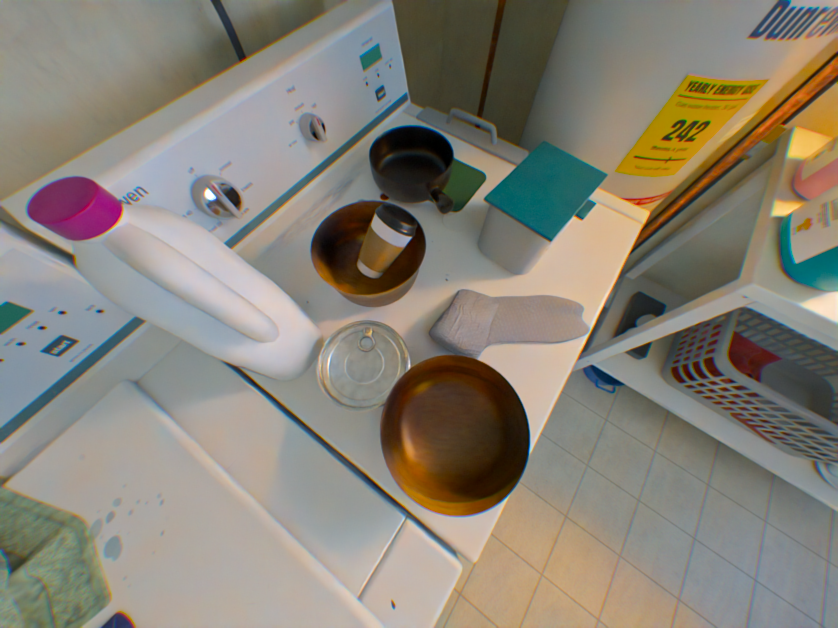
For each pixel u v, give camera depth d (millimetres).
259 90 416
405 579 320
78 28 376
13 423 360
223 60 519
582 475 1175
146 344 423
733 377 784
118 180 342
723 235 940
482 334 390
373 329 390
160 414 368
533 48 855
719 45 390
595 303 460
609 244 507
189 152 383
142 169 354
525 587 1031
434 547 332
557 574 1047
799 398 1013
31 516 317
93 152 347
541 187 401
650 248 1119
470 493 315
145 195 366
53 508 321
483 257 492
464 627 987
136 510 324
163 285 197
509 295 464
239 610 292
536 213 382
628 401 1295
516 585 1033
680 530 1106
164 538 314
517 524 1106
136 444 351
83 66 396
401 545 332
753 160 765
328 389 357
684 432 1247
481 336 388
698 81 427
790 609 1017
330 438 376
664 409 1284
